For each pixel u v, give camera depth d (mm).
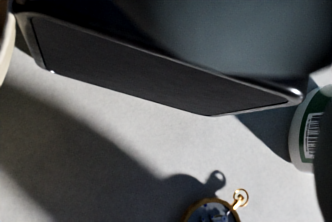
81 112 228
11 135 212
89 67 182
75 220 213
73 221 213
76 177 219
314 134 244
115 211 222
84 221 215
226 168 255
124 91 228
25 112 217
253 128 270
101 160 226
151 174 235
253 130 269
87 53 155
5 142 210
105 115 233
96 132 229
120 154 231
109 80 203
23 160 211
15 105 216
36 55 182
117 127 234
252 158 264
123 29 123
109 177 226
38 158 214
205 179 247
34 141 215
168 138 245
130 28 124
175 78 162
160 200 233
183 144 248
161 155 240
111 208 222
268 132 274
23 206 205
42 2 116
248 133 267
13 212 203
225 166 255
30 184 209
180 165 243
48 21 124
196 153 249
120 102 239
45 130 219
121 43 128
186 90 181
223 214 240
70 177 218
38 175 212
